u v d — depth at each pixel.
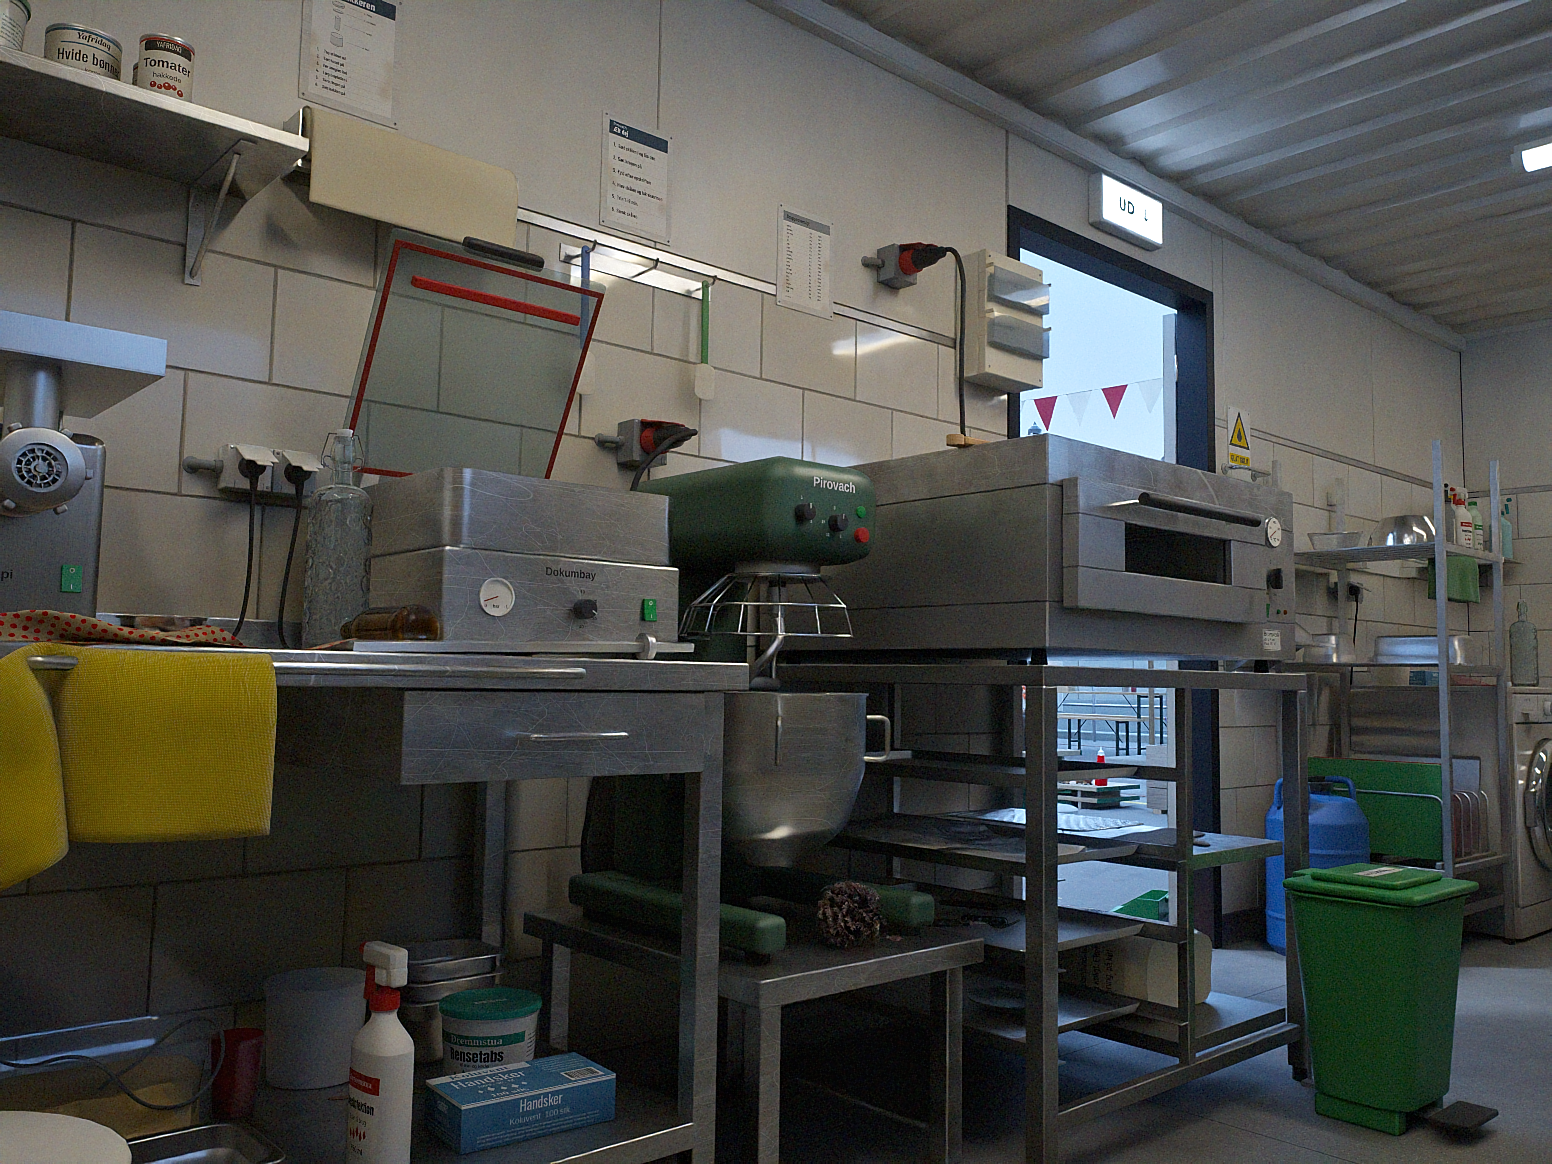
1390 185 3.961
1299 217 4.299
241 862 1.965
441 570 1.666
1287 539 2.682
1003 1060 2.711
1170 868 2.390
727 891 2.286
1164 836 2.625
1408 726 4.390
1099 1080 2.585
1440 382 5.426
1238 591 2.455
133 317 1.902
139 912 1.863
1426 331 5.248
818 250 2.896
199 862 1.923
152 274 1.923
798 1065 2.651
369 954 1.523
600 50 2.514
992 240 3.345
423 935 2.161
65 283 1.841
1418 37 3.075
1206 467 4.045
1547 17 3.003
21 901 1.762
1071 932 2.375
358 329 2.141
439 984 1.924
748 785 1.981
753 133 2.783
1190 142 3.724
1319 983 2.385
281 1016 1.798
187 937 1.906
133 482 1.889
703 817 1.724
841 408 2.924
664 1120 1.693
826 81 2.949
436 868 2.184
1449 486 4.973
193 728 1.190
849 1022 2.835
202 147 1.822
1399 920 2.280
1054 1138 2.011
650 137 2.583
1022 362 3.240
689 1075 1.699
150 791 1.158
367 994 1.533
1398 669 4.511
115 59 1.789
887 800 2.925
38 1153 0.947
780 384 2.802
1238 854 2.530
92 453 1.538
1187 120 3.546
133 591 1.881
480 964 1.972
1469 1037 2.956
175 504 1.928
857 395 2.962
